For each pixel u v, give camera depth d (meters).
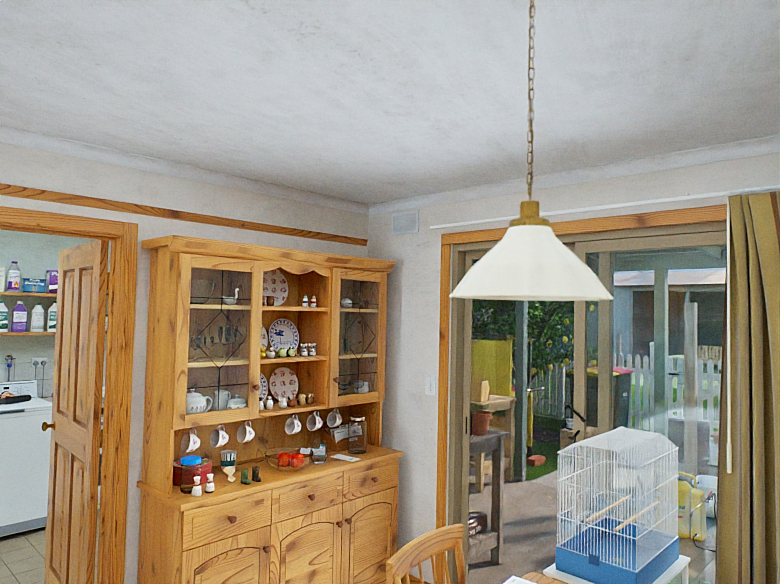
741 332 2.133
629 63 1.580
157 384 2.571
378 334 3.387
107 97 1.922
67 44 1.539
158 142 2.431
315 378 3.173
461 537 2.043
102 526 2.590
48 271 4.697
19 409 4.022
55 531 3.050
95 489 2.643
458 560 2.009
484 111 1.977
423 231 3.451
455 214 3.285
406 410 3.481
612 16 1.336
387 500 3.232
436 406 3.318
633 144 2.314
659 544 2.287
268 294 3.133
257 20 1.390
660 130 2.135
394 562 1.736
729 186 2.307
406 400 3.485
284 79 1.741
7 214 2.281
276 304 3.142
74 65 1.673
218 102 1.946
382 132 2.231
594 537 2.358
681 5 1.283
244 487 2.573
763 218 2.103
